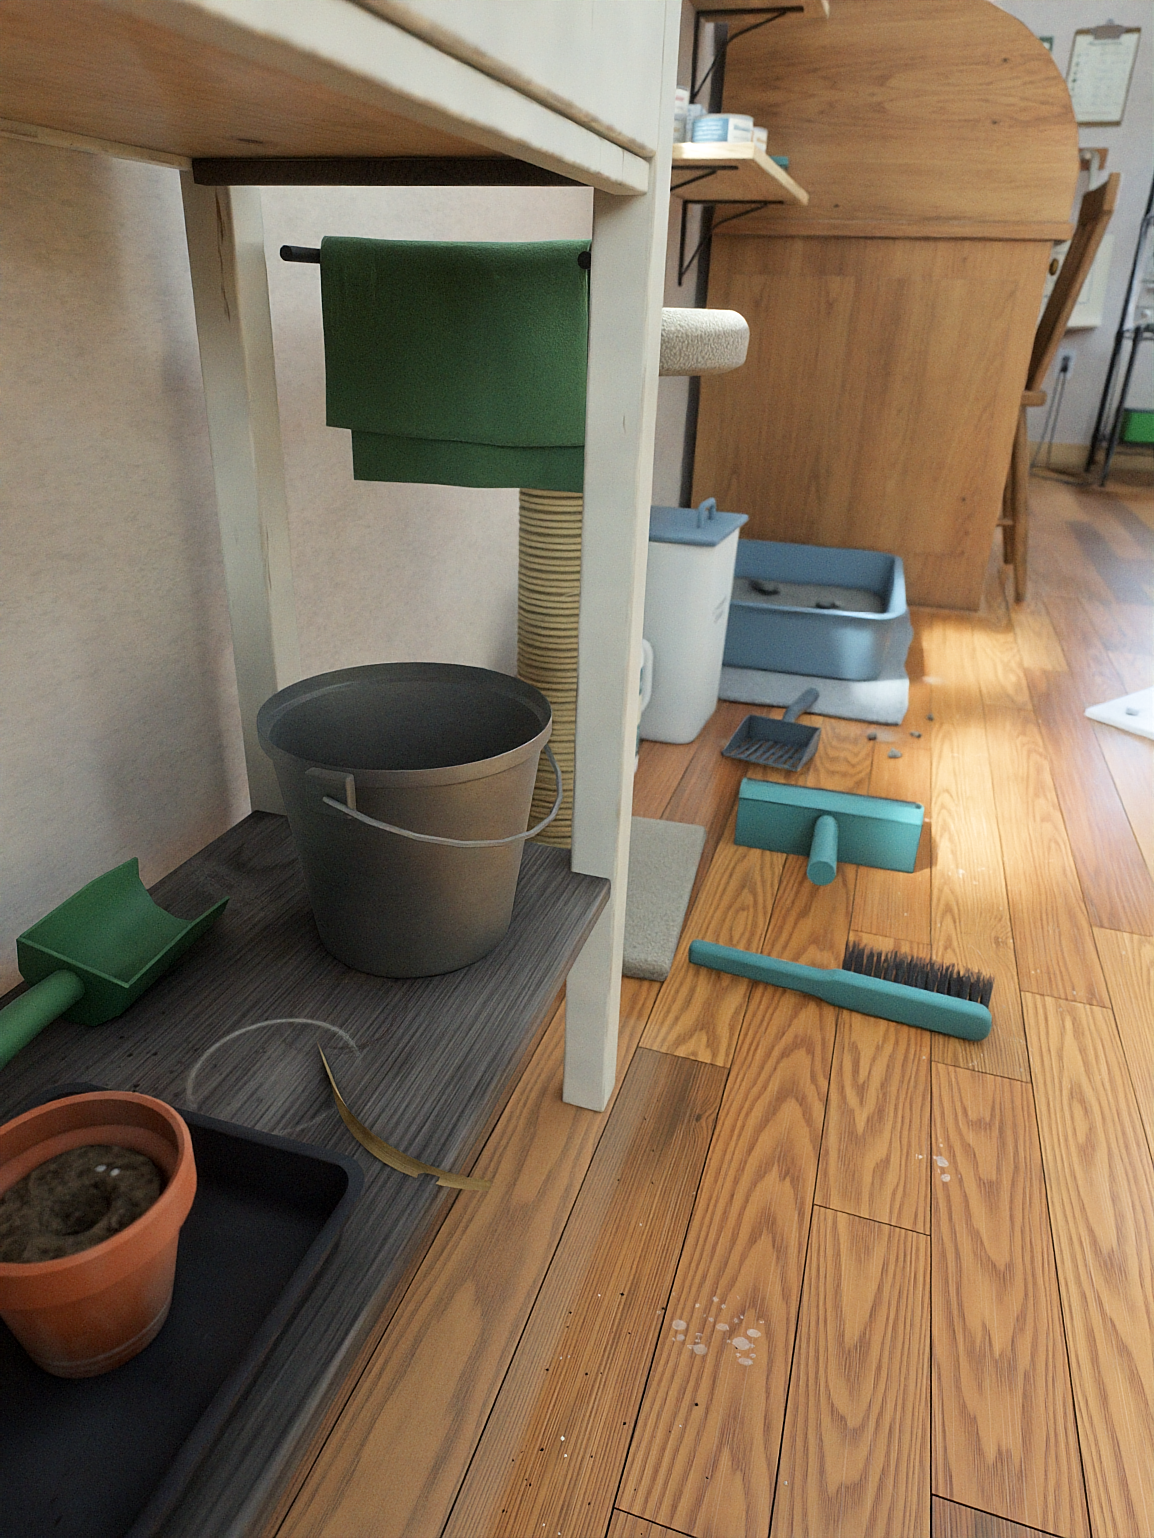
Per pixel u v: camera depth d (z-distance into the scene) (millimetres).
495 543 1301
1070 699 1733
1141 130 3891
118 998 549
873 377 2102
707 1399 604
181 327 693
